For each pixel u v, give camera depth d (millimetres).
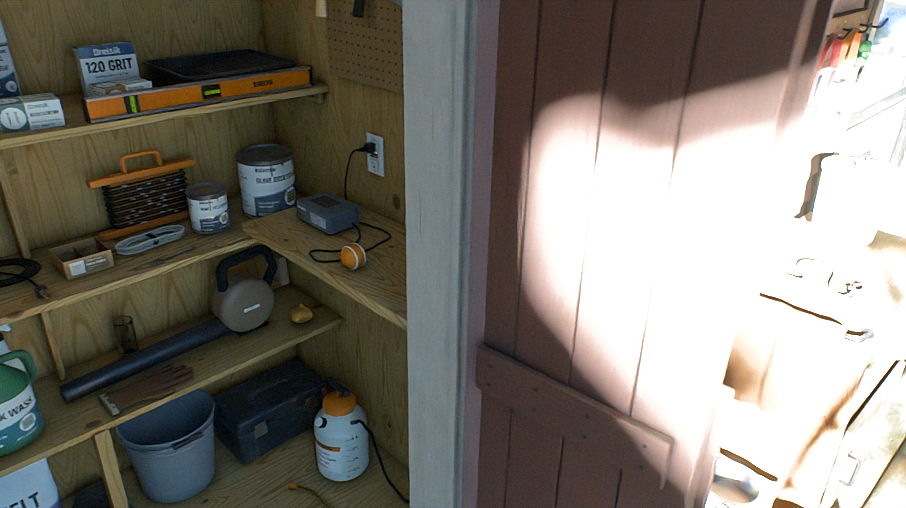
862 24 2059
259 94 1846
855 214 2067
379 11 1684
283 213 1980
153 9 1896
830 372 1865
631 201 889
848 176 2028
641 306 933
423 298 1332
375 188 1968
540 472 1187
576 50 871
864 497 2262
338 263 1703
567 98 903
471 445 1295
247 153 2065
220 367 2070
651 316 927
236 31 2083
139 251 1868
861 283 1904
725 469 2156
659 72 808
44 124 1528
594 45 852
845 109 2205
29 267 1773
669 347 925
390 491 2239
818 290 1864
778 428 2077
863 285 1880
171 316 2249
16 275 1725
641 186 873
